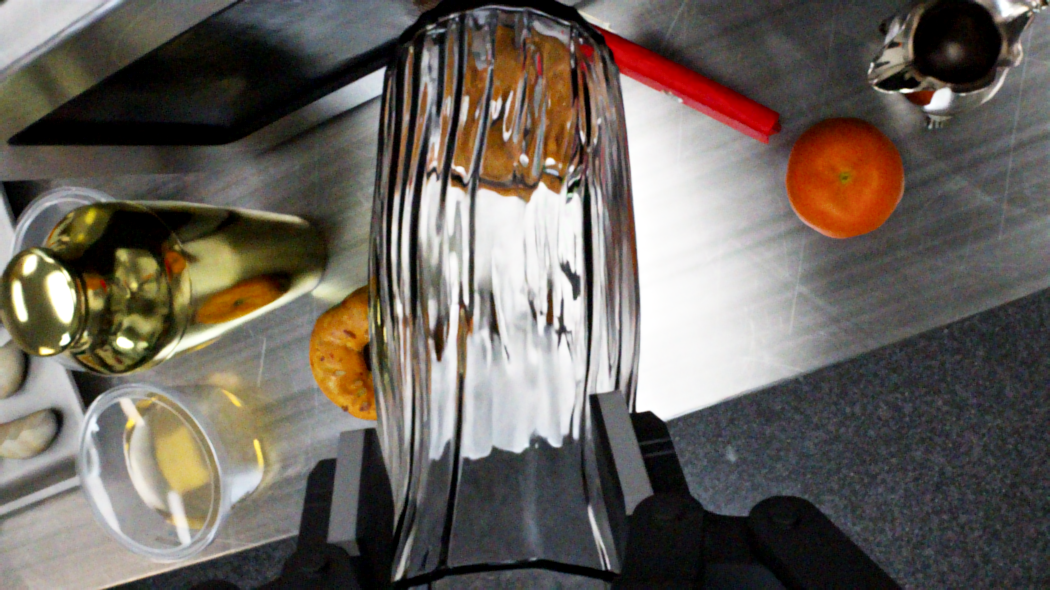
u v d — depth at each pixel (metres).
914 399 1.418
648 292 0.598
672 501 0.167
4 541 0.779
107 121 0.484
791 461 1.481
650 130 0.586
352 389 0.633
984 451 1.396
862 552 0.151
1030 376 1.365
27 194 0.725
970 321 1.381
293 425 0.680
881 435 1.438
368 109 0.635
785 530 0.159
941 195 0.542
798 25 0.553
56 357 0.640
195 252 0.495
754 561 0.160
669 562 0.156
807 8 0.551
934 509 1.427
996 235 0.536
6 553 0.780
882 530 1.453
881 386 1.430
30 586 0.777
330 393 0.637
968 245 0.541
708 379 0.594
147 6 0.335
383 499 0.201
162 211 0.495
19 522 0.771
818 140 0.516
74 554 0.757
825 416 1.459
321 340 0.635
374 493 0.192
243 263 0.537
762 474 1.496
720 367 0.591
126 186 0.697
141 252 0.465
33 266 0.434
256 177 0.664
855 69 0.547
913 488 1.433
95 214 0.471
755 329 0.582
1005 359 1.373
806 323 0.573
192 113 0.507
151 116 0.483
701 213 0.583
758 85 0.564
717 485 1.519
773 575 0.160
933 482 1.423
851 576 0.147
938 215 0.544
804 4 0.551
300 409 0.676
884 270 0.557
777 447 1.485
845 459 1.457
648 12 0.577
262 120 0.566
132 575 0.741
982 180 0.535
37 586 0.774
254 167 0.664
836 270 0.565
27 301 0.435
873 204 0.508
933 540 1.432
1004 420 1.383
